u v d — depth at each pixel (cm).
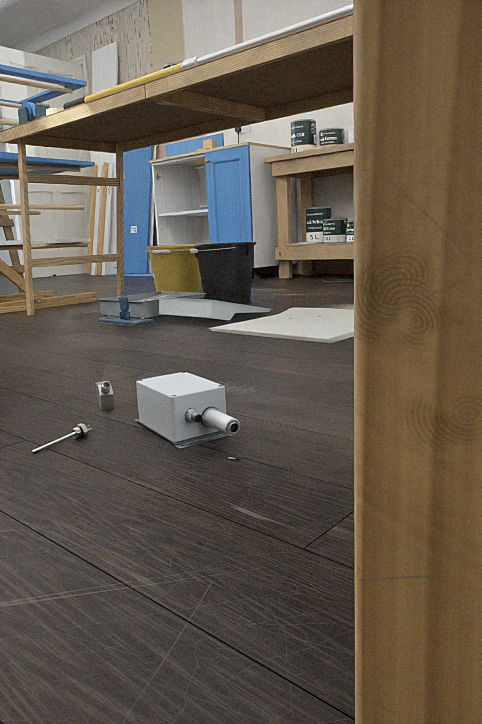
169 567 50.1
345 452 74.5
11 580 49.2
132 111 199.0
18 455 78.9
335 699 35.0
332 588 46.0
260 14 406.9
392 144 7.4
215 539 54.4
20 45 597.6
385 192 7.6
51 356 149.3
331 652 39.0
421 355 7.7
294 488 64.6
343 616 42.6
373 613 9.1
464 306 7.2
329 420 87.6
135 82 170.1
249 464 72.0
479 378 7.2
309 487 64.6
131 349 153.9
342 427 84.1
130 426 89.2
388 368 8.1
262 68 155.5
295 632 41.1
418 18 6.9
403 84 7.1
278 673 37.3
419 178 7.2
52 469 73.4
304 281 354.4
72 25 543.3
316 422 86.9
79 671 38.3
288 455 74.4
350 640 40.0
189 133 230.2
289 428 84.8
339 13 124.1
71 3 502.1
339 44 138.7
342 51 144.2
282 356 135.9
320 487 64.5
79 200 563.9
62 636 41.8
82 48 544.4
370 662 9.3
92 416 95.3
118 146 255.6
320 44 126.4
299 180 412.0
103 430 87.8
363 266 8.0
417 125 7.1
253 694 35.7
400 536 8.5
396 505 8.4
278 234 385.7
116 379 120.6
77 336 180.3
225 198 392.1
